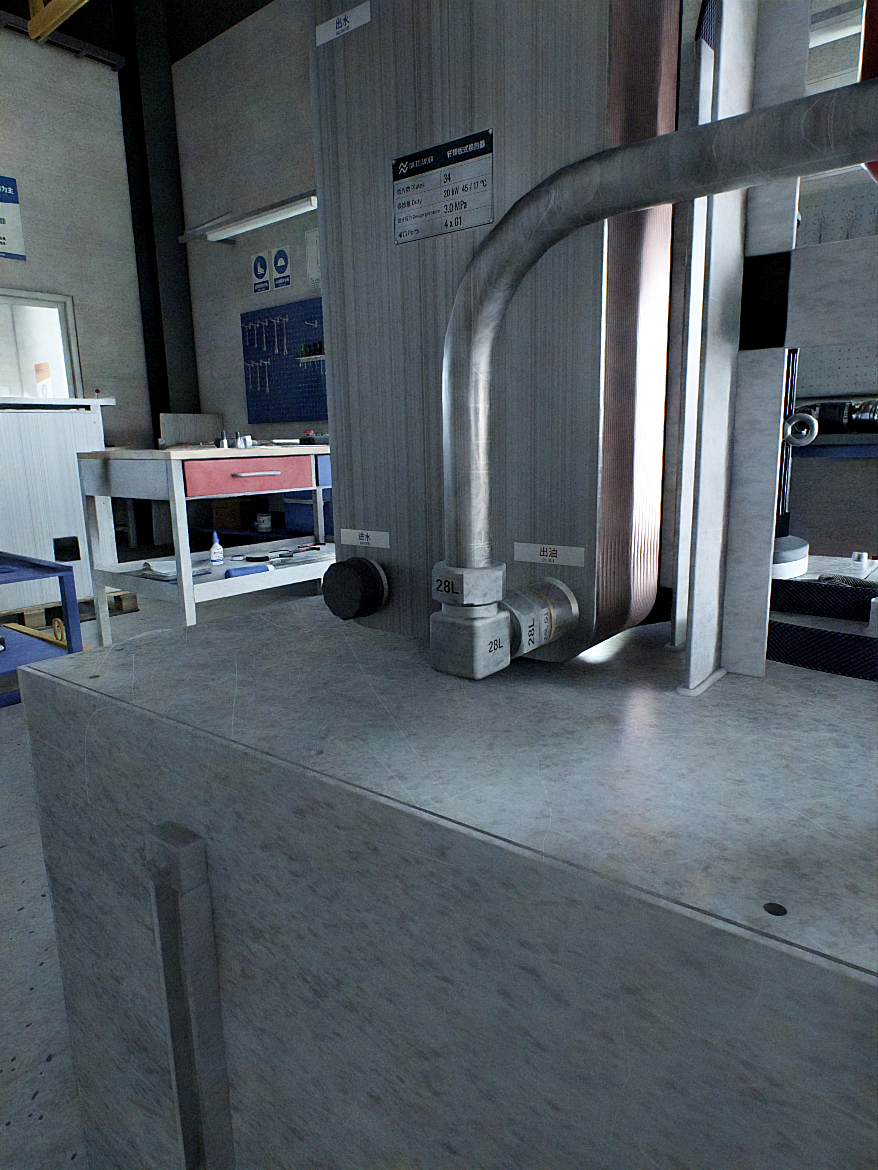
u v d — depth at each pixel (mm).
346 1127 422
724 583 527
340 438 618
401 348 562
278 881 420
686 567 592
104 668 579
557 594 503
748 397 495
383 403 583
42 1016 1164
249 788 421
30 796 1897
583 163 348
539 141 468
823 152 291
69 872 596
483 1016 340
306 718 465
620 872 295
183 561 2010
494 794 361
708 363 453
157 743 475
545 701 486
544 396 497
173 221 6501
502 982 329
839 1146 248
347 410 607
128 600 3922
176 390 6707
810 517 3680
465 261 515
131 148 6473
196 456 2003
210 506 6491
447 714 467
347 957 394
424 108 514
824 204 3415
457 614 433
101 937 580
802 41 442
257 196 5900
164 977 486
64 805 579
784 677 523
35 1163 926
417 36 507
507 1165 347
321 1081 429
